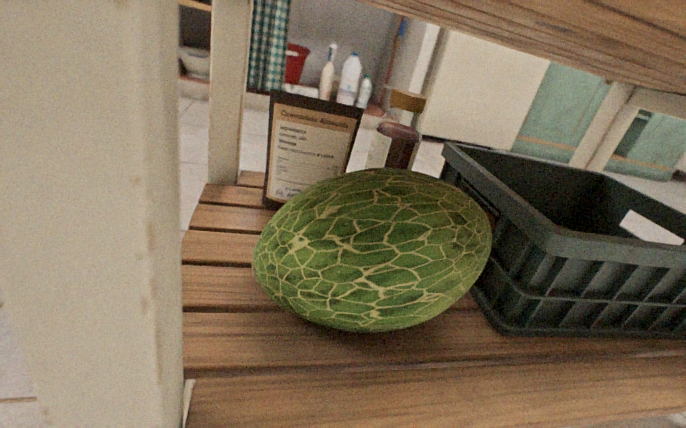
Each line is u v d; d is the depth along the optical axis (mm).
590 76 1942
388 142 457
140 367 138
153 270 120
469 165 449
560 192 611
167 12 103
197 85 1445
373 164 480
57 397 137
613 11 180
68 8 77
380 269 240
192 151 979
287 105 426
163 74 106
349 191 263
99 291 116
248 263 370
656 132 2266
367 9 1947
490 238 307
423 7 356
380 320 259
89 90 85
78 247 106
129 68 85
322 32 1959
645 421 510
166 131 116
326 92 1692
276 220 274
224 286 329
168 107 115
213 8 416
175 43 115
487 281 403
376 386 273
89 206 100
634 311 386
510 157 554
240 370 263
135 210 104
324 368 284
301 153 446
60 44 80
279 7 1345
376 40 2044
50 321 118
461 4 282
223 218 431
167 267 138
